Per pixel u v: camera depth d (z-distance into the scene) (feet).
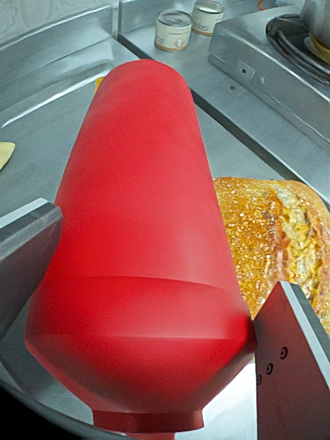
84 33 1.496
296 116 1.475
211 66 1.685
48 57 1.401
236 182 0.910
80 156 0.362
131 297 0.190
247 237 0.725
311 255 0.701
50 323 0.167
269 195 0.835
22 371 0.537
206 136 1.333
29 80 1.323
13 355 0.563
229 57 1.575
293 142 1.432
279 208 0.787
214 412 0.610
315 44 1.518
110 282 0.198
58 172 1.043
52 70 1.403
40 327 0.167
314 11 1.327
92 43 1.600
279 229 0.726
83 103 1.293
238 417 0.604
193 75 1.595
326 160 1.405
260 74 1.488
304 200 0.854
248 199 0.826
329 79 1.400
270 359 0.191
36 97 1.200
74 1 1.513
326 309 0.661
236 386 0.687
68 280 0.199
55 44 1.381
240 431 0.564
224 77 1.642
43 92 1.218
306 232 0.748
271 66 1.412
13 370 0.525
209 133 1.348
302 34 1.682
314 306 0.645
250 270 0.672
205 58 1.726
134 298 0.190
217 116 1.493
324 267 0.692
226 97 1.534
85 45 1.566
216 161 1.256
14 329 0.627
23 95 1.160
